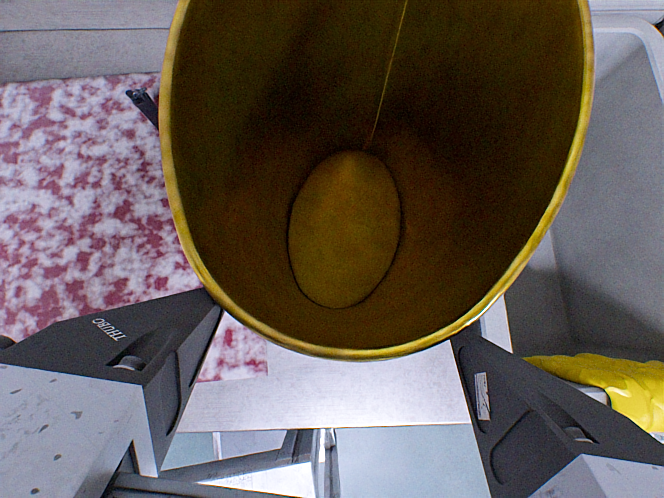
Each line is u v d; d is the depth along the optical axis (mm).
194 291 112
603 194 583
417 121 319
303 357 385
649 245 503
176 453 1151
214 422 367
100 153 446
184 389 89
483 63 206
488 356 108
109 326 80
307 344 99
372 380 379
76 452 50
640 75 510
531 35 163
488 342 120
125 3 455
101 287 402
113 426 54
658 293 491
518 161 156
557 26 145
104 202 429
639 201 517
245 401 373
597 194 596
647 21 533
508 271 105
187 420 368
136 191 433
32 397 55
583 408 87
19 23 482
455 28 224
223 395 374
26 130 453
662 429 365
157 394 70
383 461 1150
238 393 375
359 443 1163
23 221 422
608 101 569
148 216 425
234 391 375
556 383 98
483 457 97
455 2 214
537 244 107
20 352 65
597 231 598
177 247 415
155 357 72
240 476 324
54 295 399
